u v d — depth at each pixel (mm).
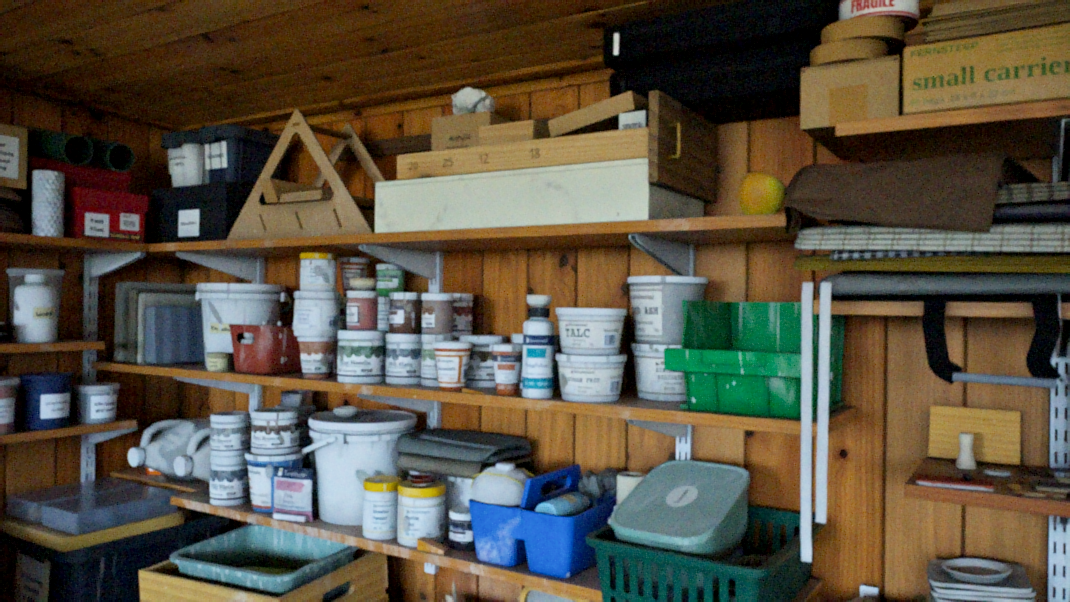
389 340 1570
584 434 1577
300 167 2005
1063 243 851
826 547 1337
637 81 1328
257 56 1605
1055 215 880
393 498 1518
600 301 1563
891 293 954
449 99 1753
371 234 1526
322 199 1611
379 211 1519
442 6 1328
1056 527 1169
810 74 1087
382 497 1509
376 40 1492
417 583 1791
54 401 1739
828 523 1336
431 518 1474
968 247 907
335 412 1660
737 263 1423
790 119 1378
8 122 1862
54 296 1746
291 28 1451
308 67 1659
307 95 1854
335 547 1704
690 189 1328
